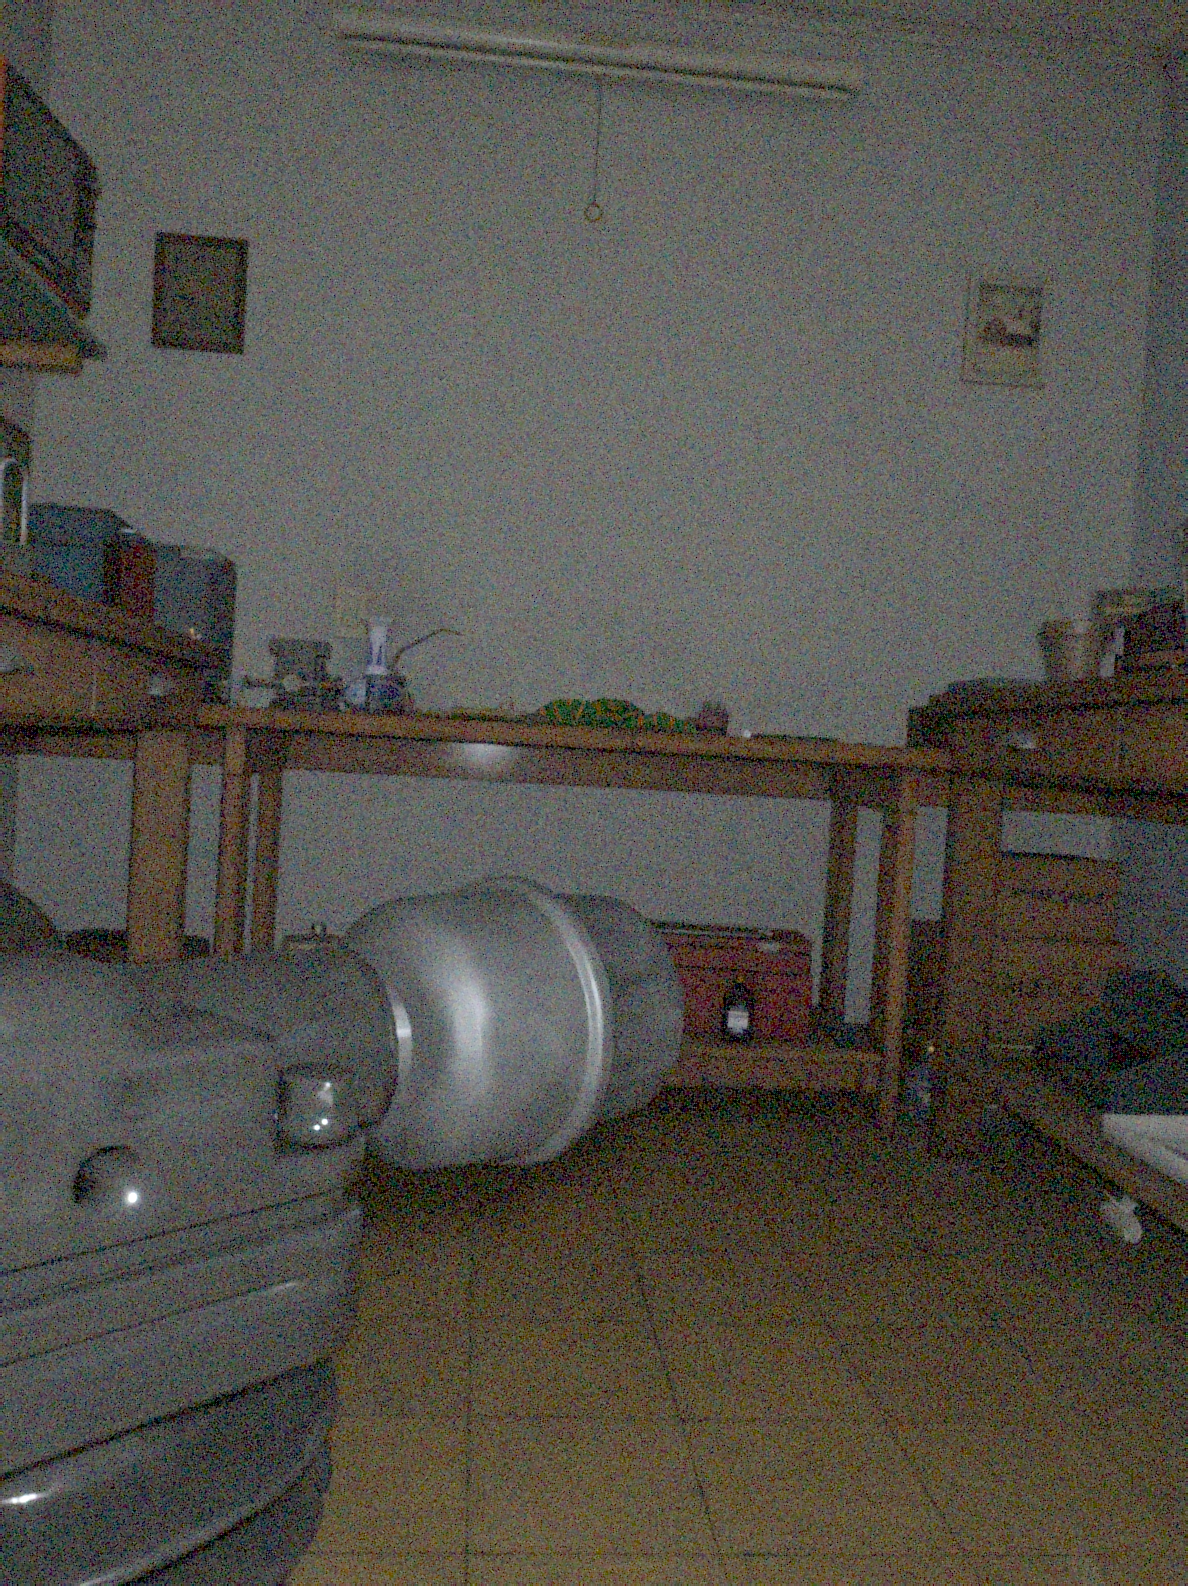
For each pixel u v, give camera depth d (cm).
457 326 287.8
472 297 287.9
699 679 295.5
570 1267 174.2
